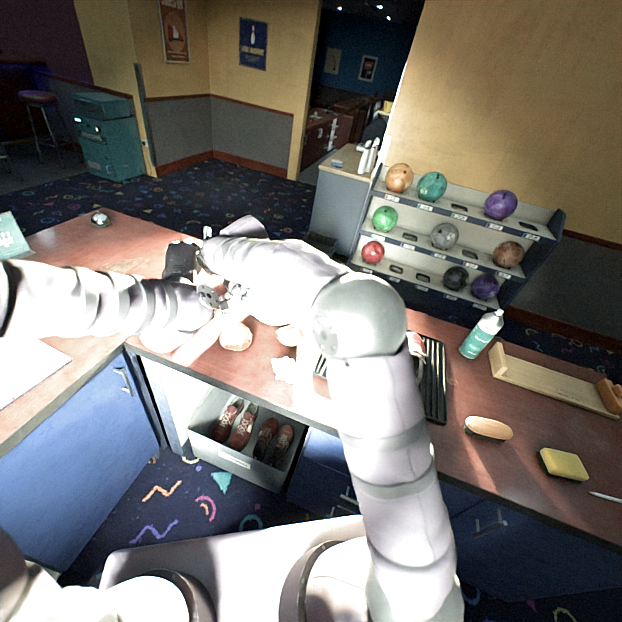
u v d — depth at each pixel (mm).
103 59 3393
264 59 4055
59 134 4155
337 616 372
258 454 1548
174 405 1212
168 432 1363
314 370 918
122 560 469
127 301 338
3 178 3400
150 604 356
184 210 3514
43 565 961
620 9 1625
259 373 892
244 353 940
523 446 848
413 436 280
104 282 324
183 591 419
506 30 1805
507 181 2251
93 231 1315
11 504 750
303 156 5113
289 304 332
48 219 2920
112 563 465
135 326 364
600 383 1039
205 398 1508
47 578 267
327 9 11950
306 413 818
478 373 1036
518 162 2162
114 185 3719
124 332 381
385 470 283
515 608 1268
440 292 2637
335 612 375
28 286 259
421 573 296
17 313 253
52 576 1043
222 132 4840
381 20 11627
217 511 1358
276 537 522
